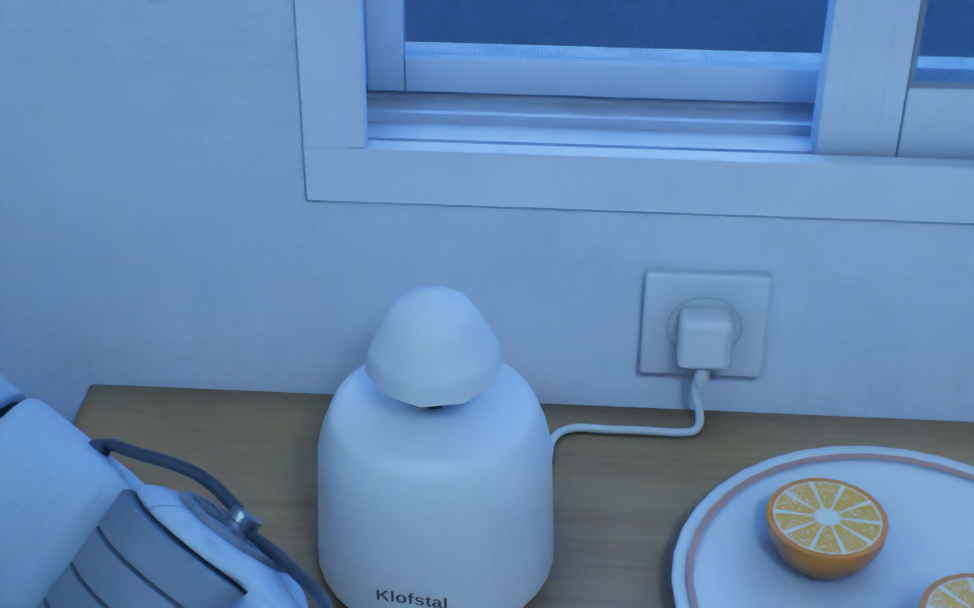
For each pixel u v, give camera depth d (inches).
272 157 42.42
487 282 44.10
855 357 44.56
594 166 41.65
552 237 43.14
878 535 38.93
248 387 46.74
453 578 37.23
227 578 26.95
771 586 39.53
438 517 36.29
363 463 36.52
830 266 42.99
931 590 37.41
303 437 44.83
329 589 40.00
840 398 45.37
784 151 42.21
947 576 37.78
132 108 41.93
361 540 37.31
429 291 36.14
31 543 27.94
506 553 37.49
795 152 42.20
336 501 37.46
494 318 44.74
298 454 44.23
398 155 41.90
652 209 42.22
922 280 43.01
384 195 42.60
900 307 43.54
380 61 44.49
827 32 40.34
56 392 47.39
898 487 41.88
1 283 45.35
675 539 41.40
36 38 41.01
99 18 40.57
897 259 42.71
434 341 35.72
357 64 40.54
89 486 28.23
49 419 29.13
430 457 36.28
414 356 35.82
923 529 41.17
